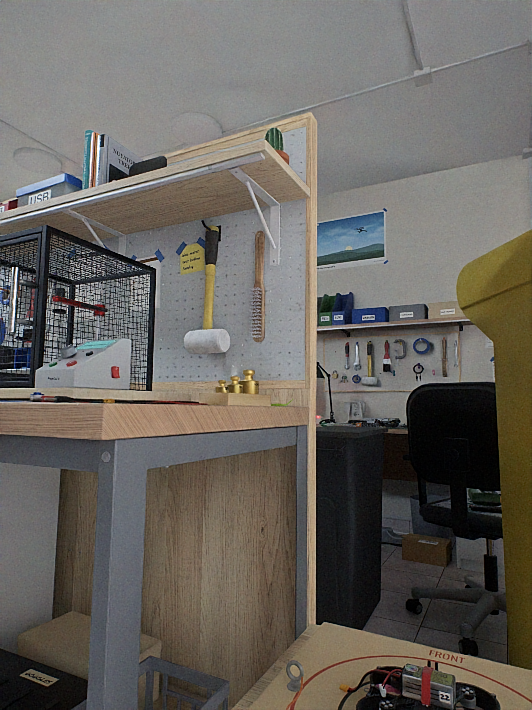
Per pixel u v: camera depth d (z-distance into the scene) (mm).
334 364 3687
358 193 3761
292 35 2233
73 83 2590
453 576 2445
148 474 1231
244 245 1165
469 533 1747
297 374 1066
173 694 929
